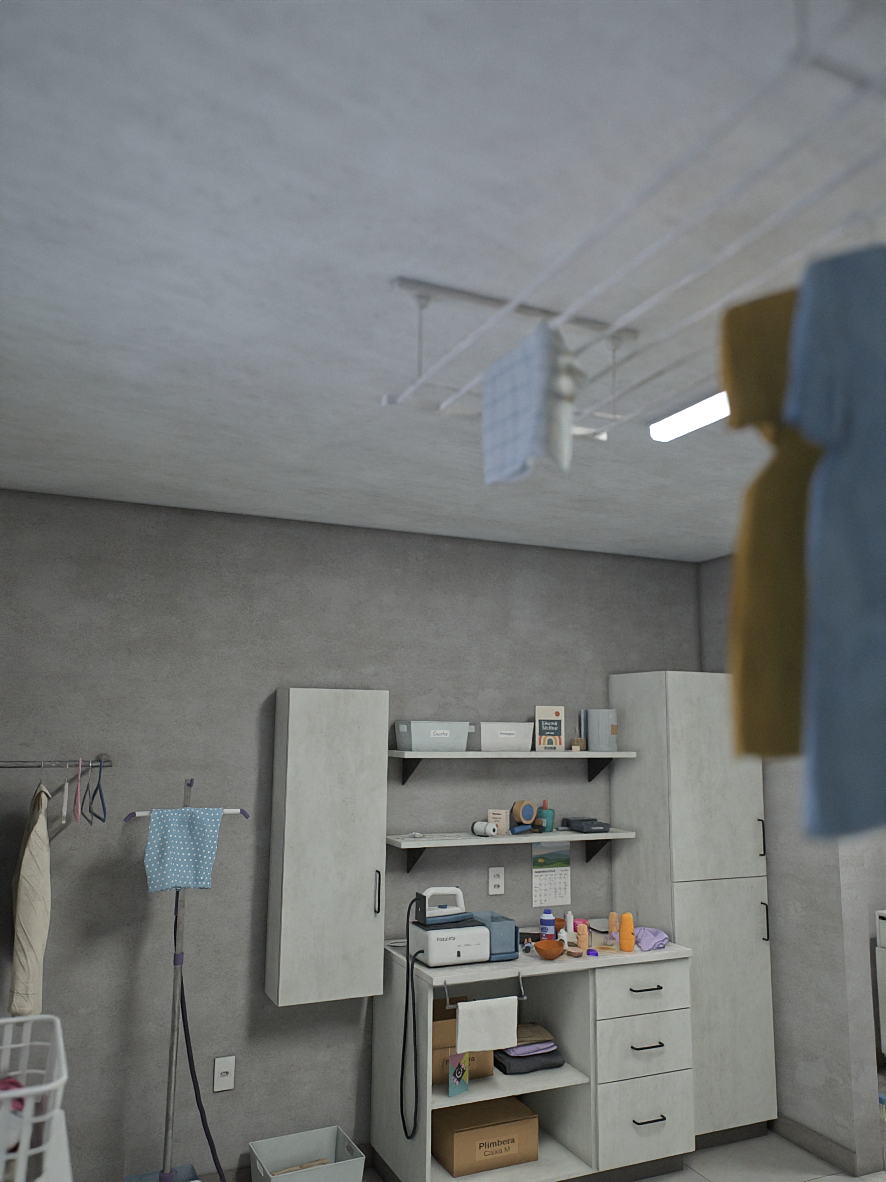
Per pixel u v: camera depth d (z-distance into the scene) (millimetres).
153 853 3309
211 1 1152
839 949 3969
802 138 1057
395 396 1924
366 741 3836
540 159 1460
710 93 1306
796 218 1621
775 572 1087
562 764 4468
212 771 3774
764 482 1100
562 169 1485
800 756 1063
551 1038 3848
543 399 1506
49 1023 3414
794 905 4209
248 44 1223
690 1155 3976
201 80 1293
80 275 1860
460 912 3706
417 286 1862
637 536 4318
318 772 3734
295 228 1672
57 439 2945
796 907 4198
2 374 2399
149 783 3667
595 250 1735
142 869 3615
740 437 2834
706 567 4915
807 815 925
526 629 4482
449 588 4336
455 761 4233
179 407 2629
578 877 4423
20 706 3510
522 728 4139
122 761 3635
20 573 3570
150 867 3296
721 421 2689
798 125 1373
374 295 1927
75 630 3626
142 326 2095
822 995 4034
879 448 1021
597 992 3706
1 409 2669
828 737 932
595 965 3696
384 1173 3709
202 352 2236
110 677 3657
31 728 3516
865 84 981
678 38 1203
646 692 4354
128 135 1416
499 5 1152
